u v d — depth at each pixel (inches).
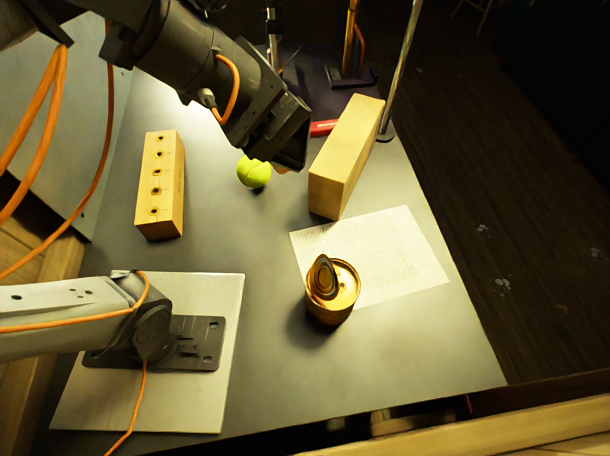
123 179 25.10
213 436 16.09
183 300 19.47
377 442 15.15
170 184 22.16
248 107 11.25
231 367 17.76
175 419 16.11
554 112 73.61
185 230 22.66
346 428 38.52
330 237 22.56
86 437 15.97
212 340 17.86
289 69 33.11
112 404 16.41
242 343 18.56
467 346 18.74
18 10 5.79
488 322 50.79
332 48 36.23
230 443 41.46
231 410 16.72
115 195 24.22
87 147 22.86
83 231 21.20
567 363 47.70
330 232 22.79
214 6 9.73
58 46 6.49
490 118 78.24
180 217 22.64
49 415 16.44
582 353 48.53
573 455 12.52
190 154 26.73
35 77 18.49
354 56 32.58
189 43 8.94
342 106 30.61
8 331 8.16
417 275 21.11
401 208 24.09
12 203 6.44
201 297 19.60
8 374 16.38
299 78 32.95
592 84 64.45
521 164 69.94
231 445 41.35
